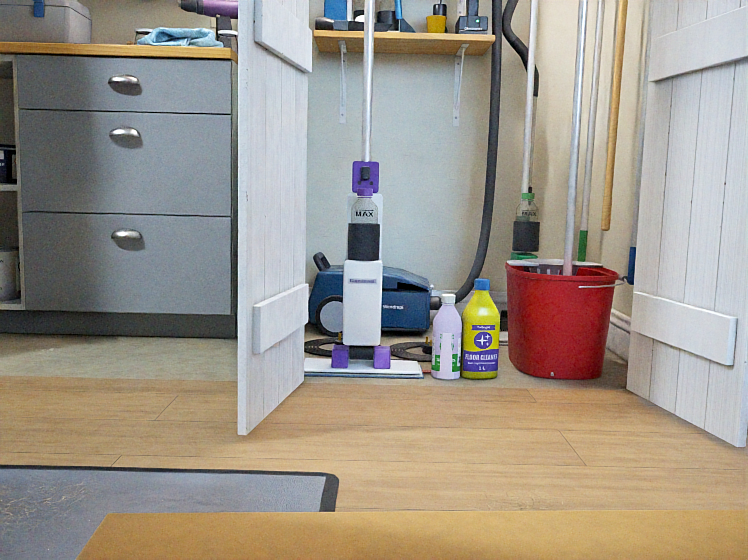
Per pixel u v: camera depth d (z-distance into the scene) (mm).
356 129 2514
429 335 2373
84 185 2129
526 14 2467
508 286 2009
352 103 2503
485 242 2384
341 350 1852
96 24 2470
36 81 2092
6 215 2524
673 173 1540
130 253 2154
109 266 2159
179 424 1426
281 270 1504
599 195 2418
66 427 1392
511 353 2003
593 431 1447
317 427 1429
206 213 2140
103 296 2170
